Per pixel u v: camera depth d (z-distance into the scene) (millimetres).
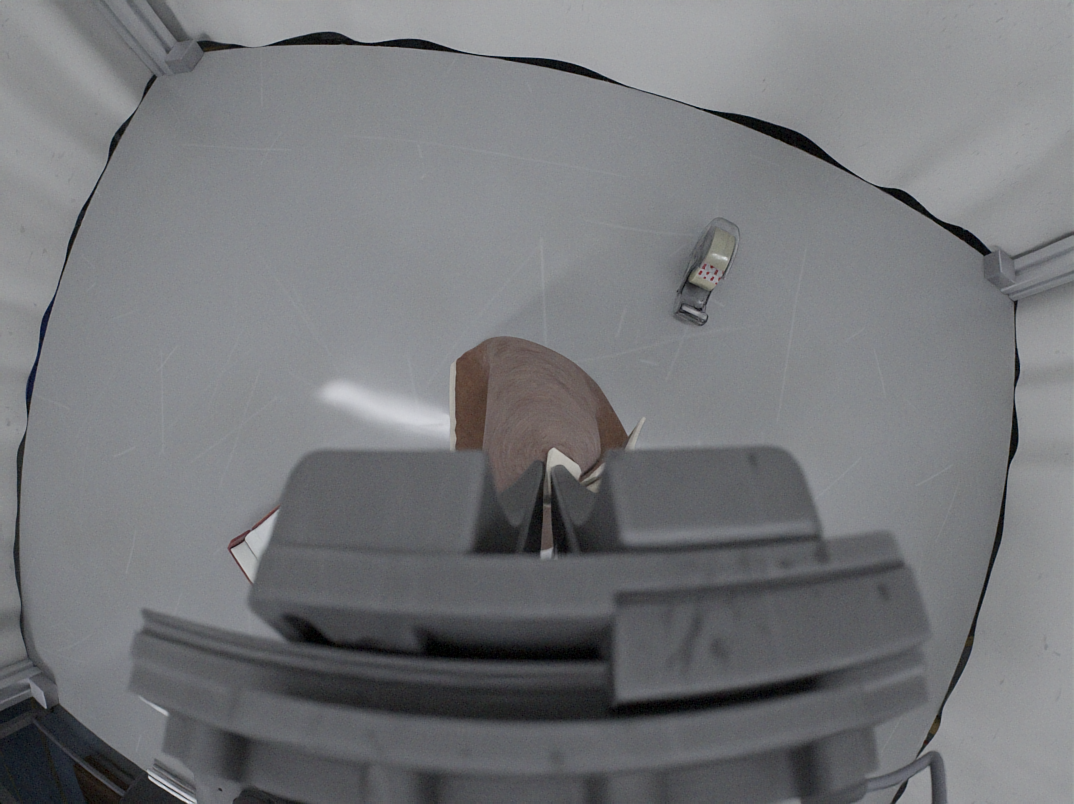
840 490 448
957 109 299
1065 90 181
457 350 443
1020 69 201
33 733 1084
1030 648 329
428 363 442
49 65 262
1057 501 359
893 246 474
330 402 435
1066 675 251
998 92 246
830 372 457
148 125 452
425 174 456
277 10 411
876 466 451
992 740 316
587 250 456
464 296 448
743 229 465
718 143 472
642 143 468
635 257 457
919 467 454
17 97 232
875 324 464
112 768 1124
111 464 419
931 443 457
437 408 439
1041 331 424
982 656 414
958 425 460
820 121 443
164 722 395
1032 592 360
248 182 449
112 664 397
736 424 448
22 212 329
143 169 447
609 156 465
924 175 435
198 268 440
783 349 456
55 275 421
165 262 439
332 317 441
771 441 448
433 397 439
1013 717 304
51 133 320
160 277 437
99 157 427
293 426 432
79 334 427
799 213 470
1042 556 366
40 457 412
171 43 419
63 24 236
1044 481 388
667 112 473
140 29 349
